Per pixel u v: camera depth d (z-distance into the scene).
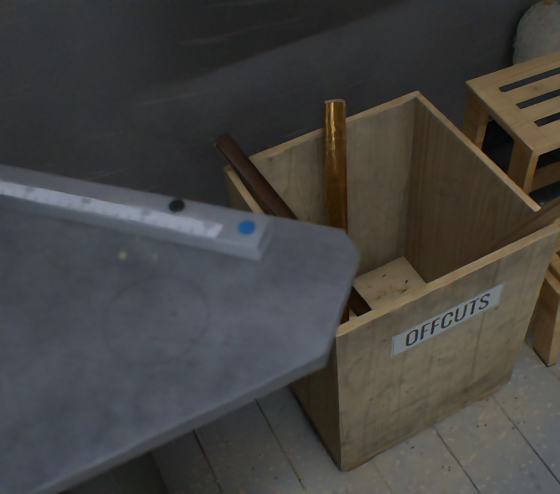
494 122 1.788
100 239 0.525
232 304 0.478
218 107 1.358
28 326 0.479
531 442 1.347
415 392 1.207
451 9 1.460
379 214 1.447
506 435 1.360
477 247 1.268
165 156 1.380
